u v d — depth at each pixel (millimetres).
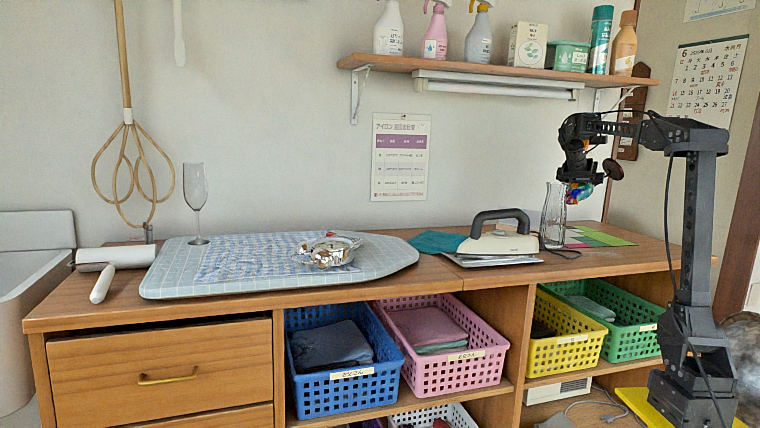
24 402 935
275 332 925
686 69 2514
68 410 824
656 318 1455
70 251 1160
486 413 1338
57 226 1159
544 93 1426
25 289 908
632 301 1544
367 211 1456
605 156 1727
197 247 1101
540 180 1653
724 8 2311
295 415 1042
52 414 819
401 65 1202
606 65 1633
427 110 1445
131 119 1133
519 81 1368
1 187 1120
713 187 767
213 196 1290
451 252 1207
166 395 877
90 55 1119
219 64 1218
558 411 1571
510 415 1216
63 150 1146
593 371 1280
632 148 2826
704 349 761
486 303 1318
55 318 772
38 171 1138
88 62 1121
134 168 1171
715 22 2359
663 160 2674
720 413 674
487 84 1494
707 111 2407
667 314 795
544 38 1373
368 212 1458
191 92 1211
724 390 734
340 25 1298
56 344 792
